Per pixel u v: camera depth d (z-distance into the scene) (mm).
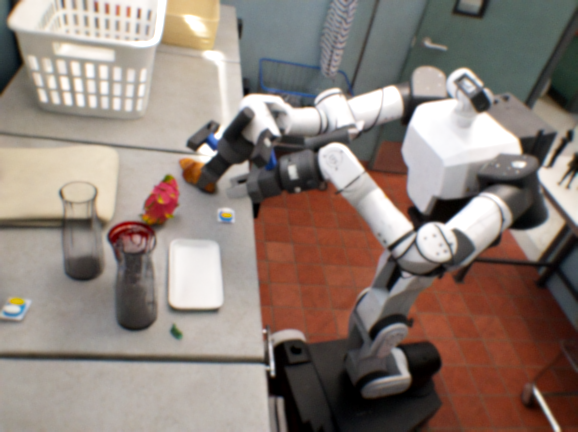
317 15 2992
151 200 1158
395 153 3533
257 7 2924
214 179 1257
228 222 1249
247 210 1300
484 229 1005
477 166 1150
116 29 2021
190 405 861
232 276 1111
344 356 2112
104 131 1446
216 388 895
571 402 2380
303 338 2141
